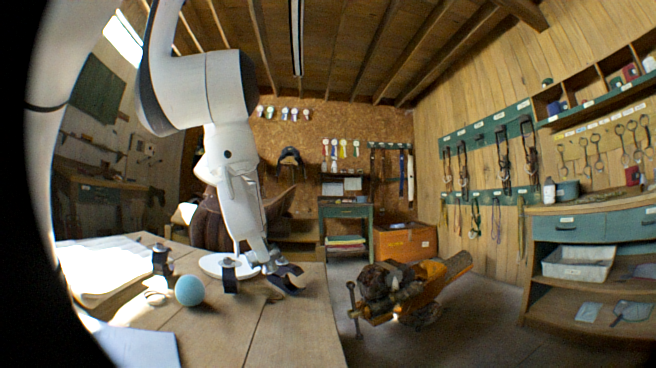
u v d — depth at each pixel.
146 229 0.849
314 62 2.443
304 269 0.483
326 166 2.786
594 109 0.828
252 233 0.176
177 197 1.934
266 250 0.223
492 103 1.865
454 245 2.158
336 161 2.974
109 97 0.618
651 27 0.273
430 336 0.820
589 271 0.468
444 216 2.351
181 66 0.152
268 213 0.695
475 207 1.951
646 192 0.299
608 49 0.699
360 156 3.111
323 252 0.711
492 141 1.814
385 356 0.658
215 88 0.181
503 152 1.689
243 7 1.413
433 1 1.562
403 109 3.588
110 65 0.631
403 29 1.940
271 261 0.236
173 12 0.136
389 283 0.980
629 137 0.583
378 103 3.466
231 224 0.165
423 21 1.819
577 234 0.584
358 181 2.816
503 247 1.478
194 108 0.169
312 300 0.315
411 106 3.660
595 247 0.628
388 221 2.948
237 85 0.199
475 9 1.598
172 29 0.149
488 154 1.876
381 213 2.953
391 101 3.557
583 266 0.510
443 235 2.404
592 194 0.718
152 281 0.147
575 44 0.959
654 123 0.403
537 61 1.329
